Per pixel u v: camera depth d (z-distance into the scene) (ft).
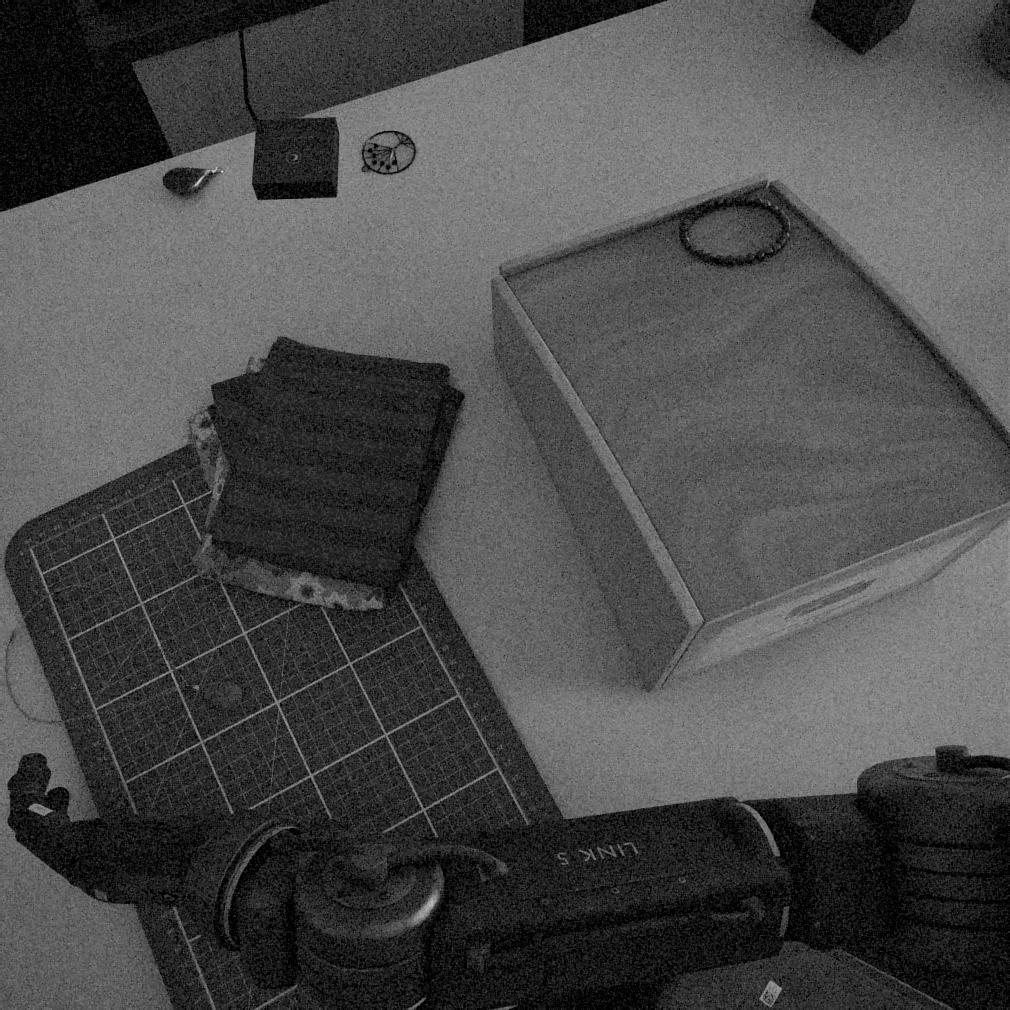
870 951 4.535
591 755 1.978
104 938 1.875
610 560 1.909
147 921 1.875
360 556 2.054
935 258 2.381
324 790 1.955
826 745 1.977
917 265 2.375
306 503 2.113
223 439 2.188
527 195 2.470
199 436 2.222
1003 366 2.273
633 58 2.622
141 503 2.182
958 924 1.498
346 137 2.546
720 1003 3.734
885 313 1.835
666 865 1.526
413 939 1.386
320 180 2.015
